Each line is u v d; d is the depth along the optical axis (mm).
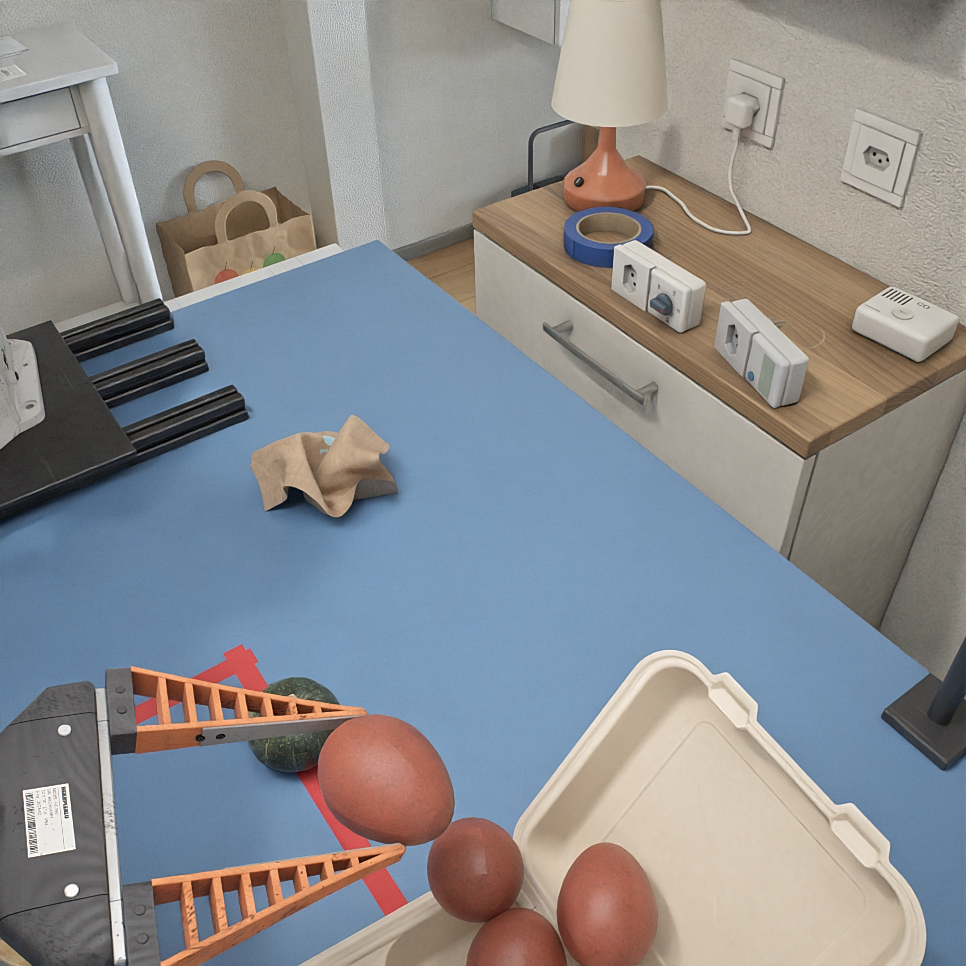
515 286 1305
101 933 385
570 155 3063
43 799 417
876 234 1150
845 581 1226
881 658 794
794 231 1255
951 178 1038
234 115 2370
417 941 612
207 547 904
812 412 983
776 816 543
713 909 560
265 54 2327
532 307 1290
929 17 983
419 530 915
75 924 384
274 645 818
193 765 735
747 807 557
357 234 2594
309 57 2265
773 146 1225
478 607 844
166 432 991
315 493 890
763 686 777
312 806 708
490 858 569
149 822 701
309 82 2321
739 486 1074
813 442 956
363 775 462
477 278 1384
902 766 720
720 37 1225
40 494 946
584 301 1181
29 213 2220
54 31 1979
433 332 1157
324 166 2448
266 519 930
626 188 1278
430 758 475
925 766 719
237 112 2370
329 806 477
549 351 1299
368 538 908
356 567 882
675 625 824
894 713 740
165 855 682
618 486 953
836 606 835
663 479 959
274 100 2407
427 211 2869
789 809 538
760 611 833
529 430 1019
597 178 1277
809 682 778
